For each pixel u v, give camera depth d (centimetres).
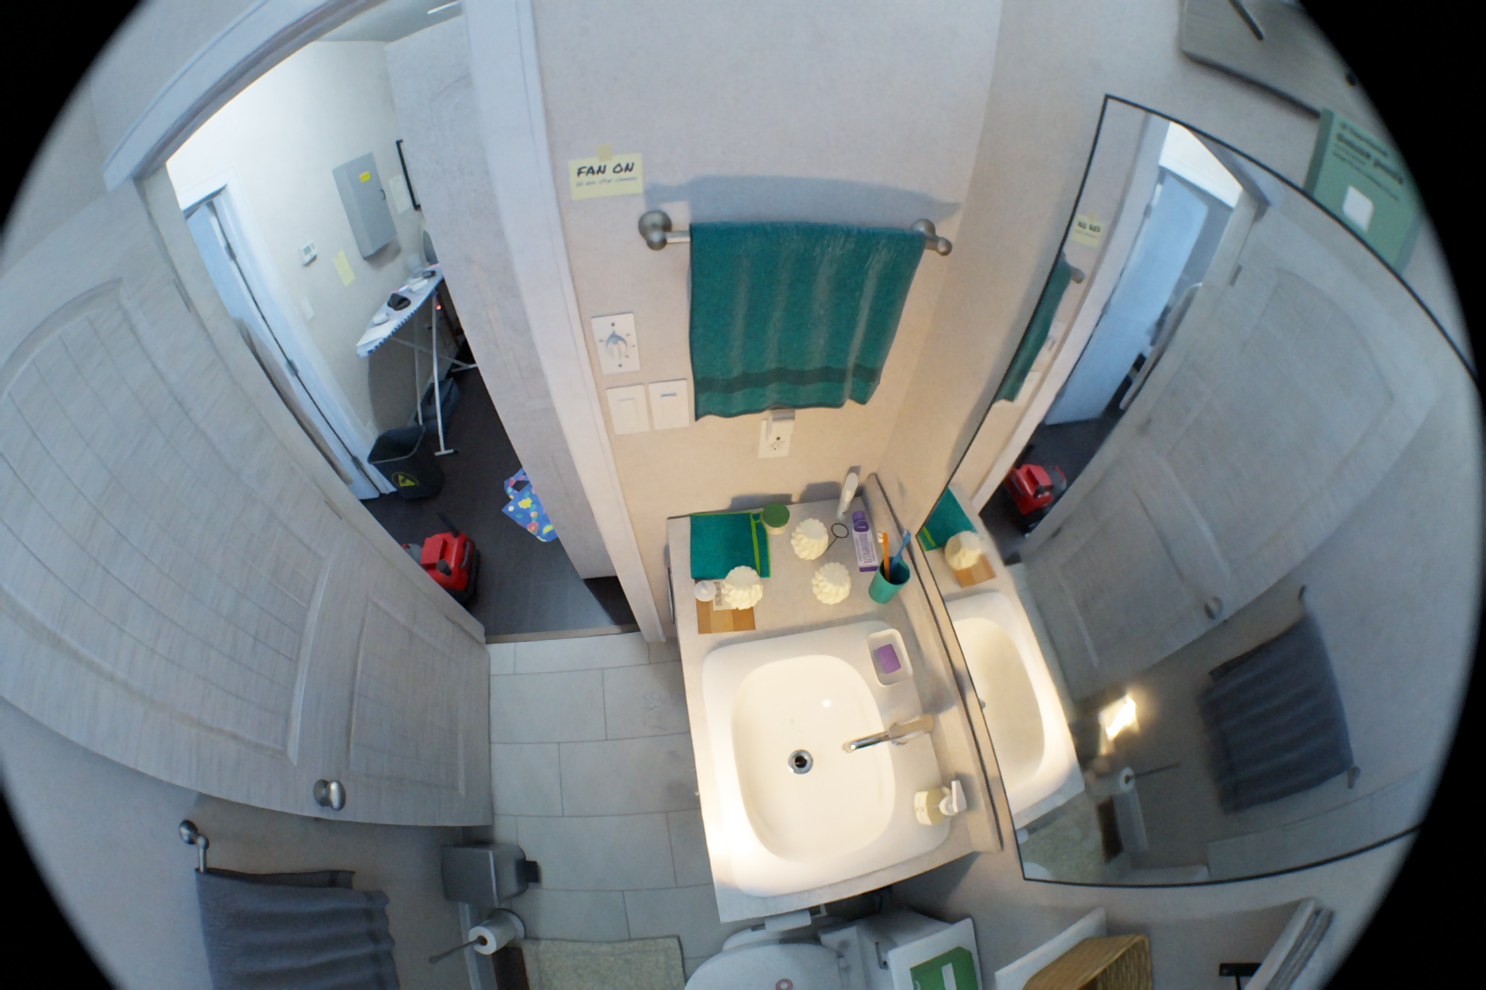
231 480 51.4
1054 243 39.3
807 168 49.6
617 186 48.7
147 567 28.1
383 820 73.3
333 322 161.7
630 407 80.5
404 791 87.0
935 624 84.3
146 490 28.8
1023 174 39.3
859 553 104.2
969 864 65.5
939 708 79.9
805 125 44.2
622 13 28.7
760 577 100.8
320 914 39.5
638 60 34.6
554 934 104.2
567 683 166.7
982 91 37.2
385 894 62.0
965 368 66.2
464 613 162.8
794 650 89.3
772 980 71.7
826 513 112.0
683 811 137.9
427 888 86.8
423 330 262.9
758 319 61.7
